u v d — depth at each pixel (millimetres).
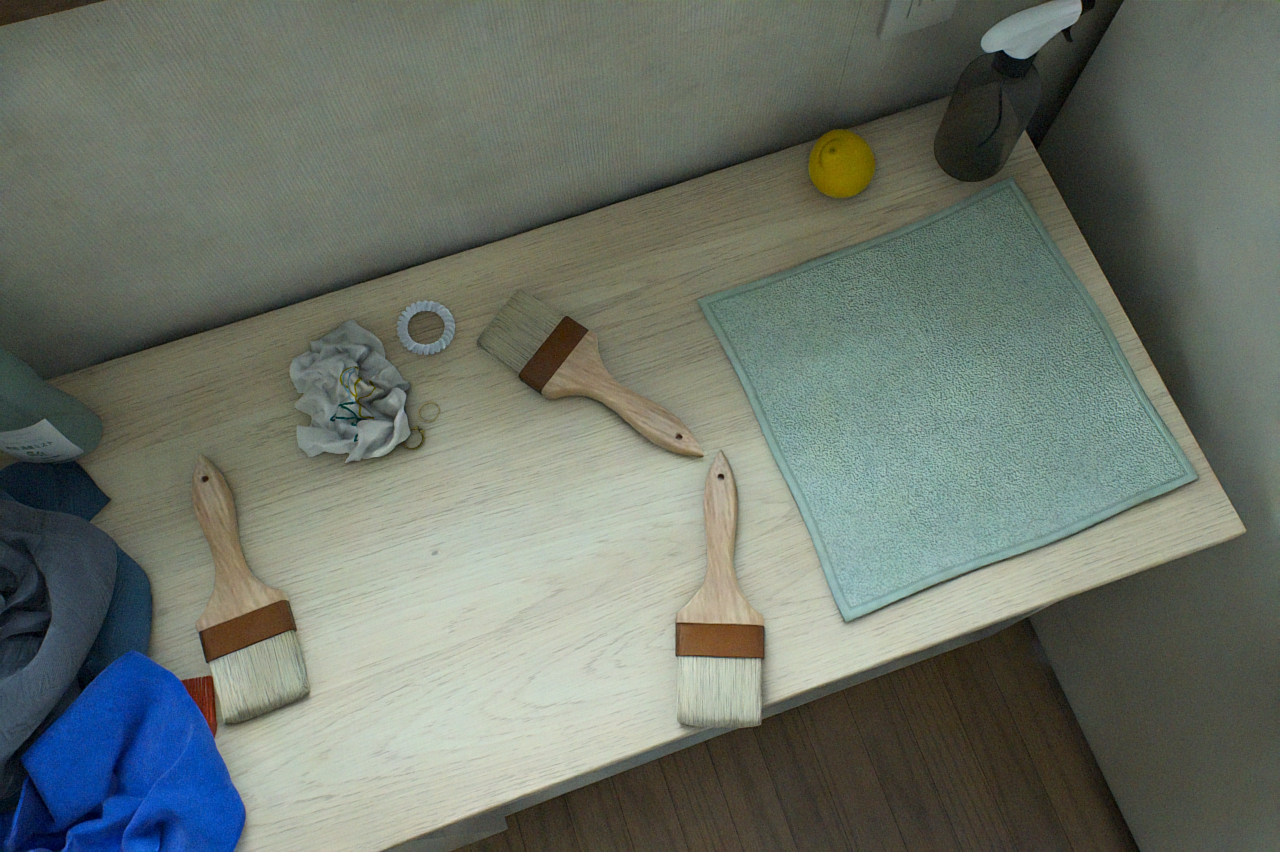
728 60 949
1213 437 1117
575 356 1009
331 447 980
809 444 989
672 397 1012
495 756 909
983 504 970
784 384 1010
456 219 1029
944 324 1028
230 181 873
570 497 981
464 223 1040
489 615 947
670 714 918
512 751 910
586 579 956
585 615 946
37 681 844
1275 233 941
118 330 1010
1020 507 968
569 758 908
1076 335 1021
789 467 982
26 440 944
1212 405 1101
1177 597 1286
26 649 870
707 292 1047
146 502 986
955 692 1716
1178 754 1413
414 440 1001
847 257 1051
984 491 974
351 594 955
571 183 1040
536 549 966
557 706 921
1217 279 1031
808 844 1646
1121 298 1194
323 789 903
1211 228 1016
